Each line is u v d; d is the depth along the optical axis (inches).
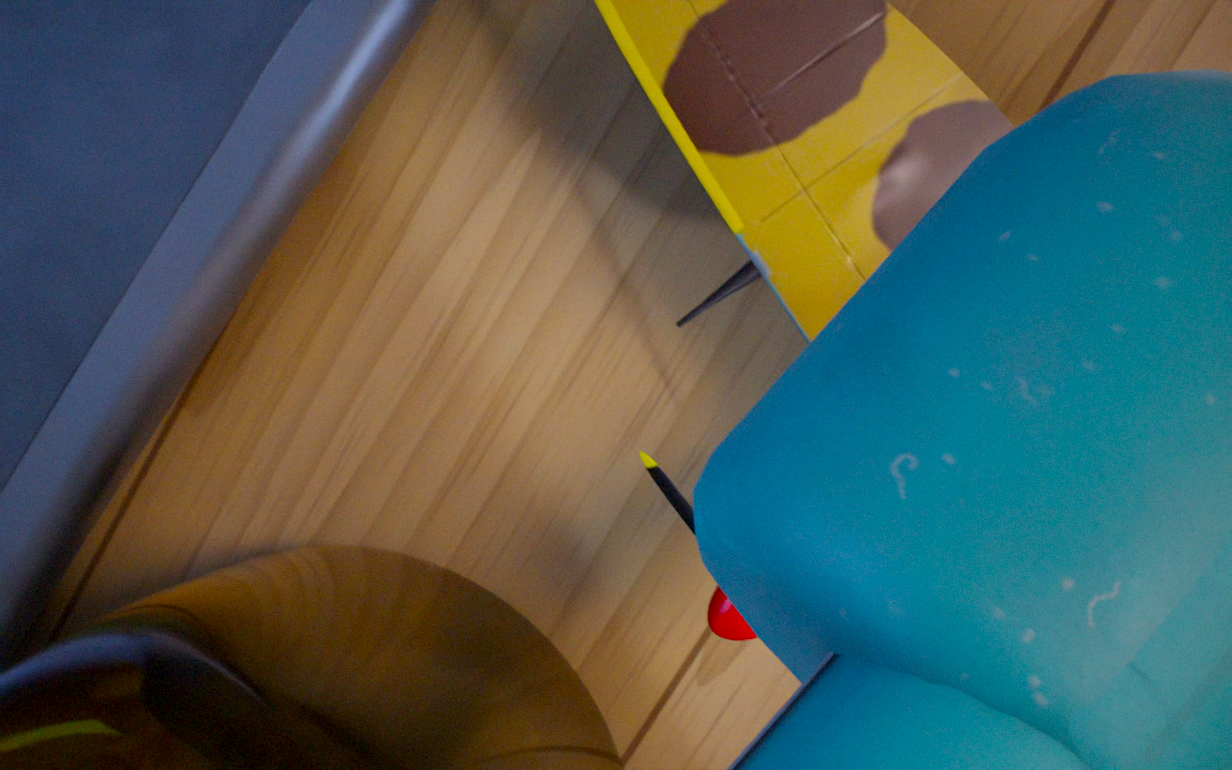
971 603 2.79
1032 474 2.83
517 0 11.72
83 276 11.91
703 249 11.64
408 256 12.04
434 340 12.06
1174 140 3.01
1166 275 2.89
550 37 11.70
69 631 12.82
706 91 10.51
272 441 12.36
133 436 12.08
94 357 11.96
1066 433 2.84
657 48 10.52
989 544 2.81
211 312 11.87
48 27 11.79
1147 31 10.95
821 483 2.93
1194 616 2.80
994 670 2.78
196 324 11.87
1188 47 10.91
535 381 11.95
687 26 10.50
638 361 11.80
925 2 11.21
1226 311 2.87
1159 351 2.86
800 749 2.87
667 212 11.66
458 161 11.91
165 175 11.73
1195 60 10.91
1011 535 2.81
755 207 10.54
